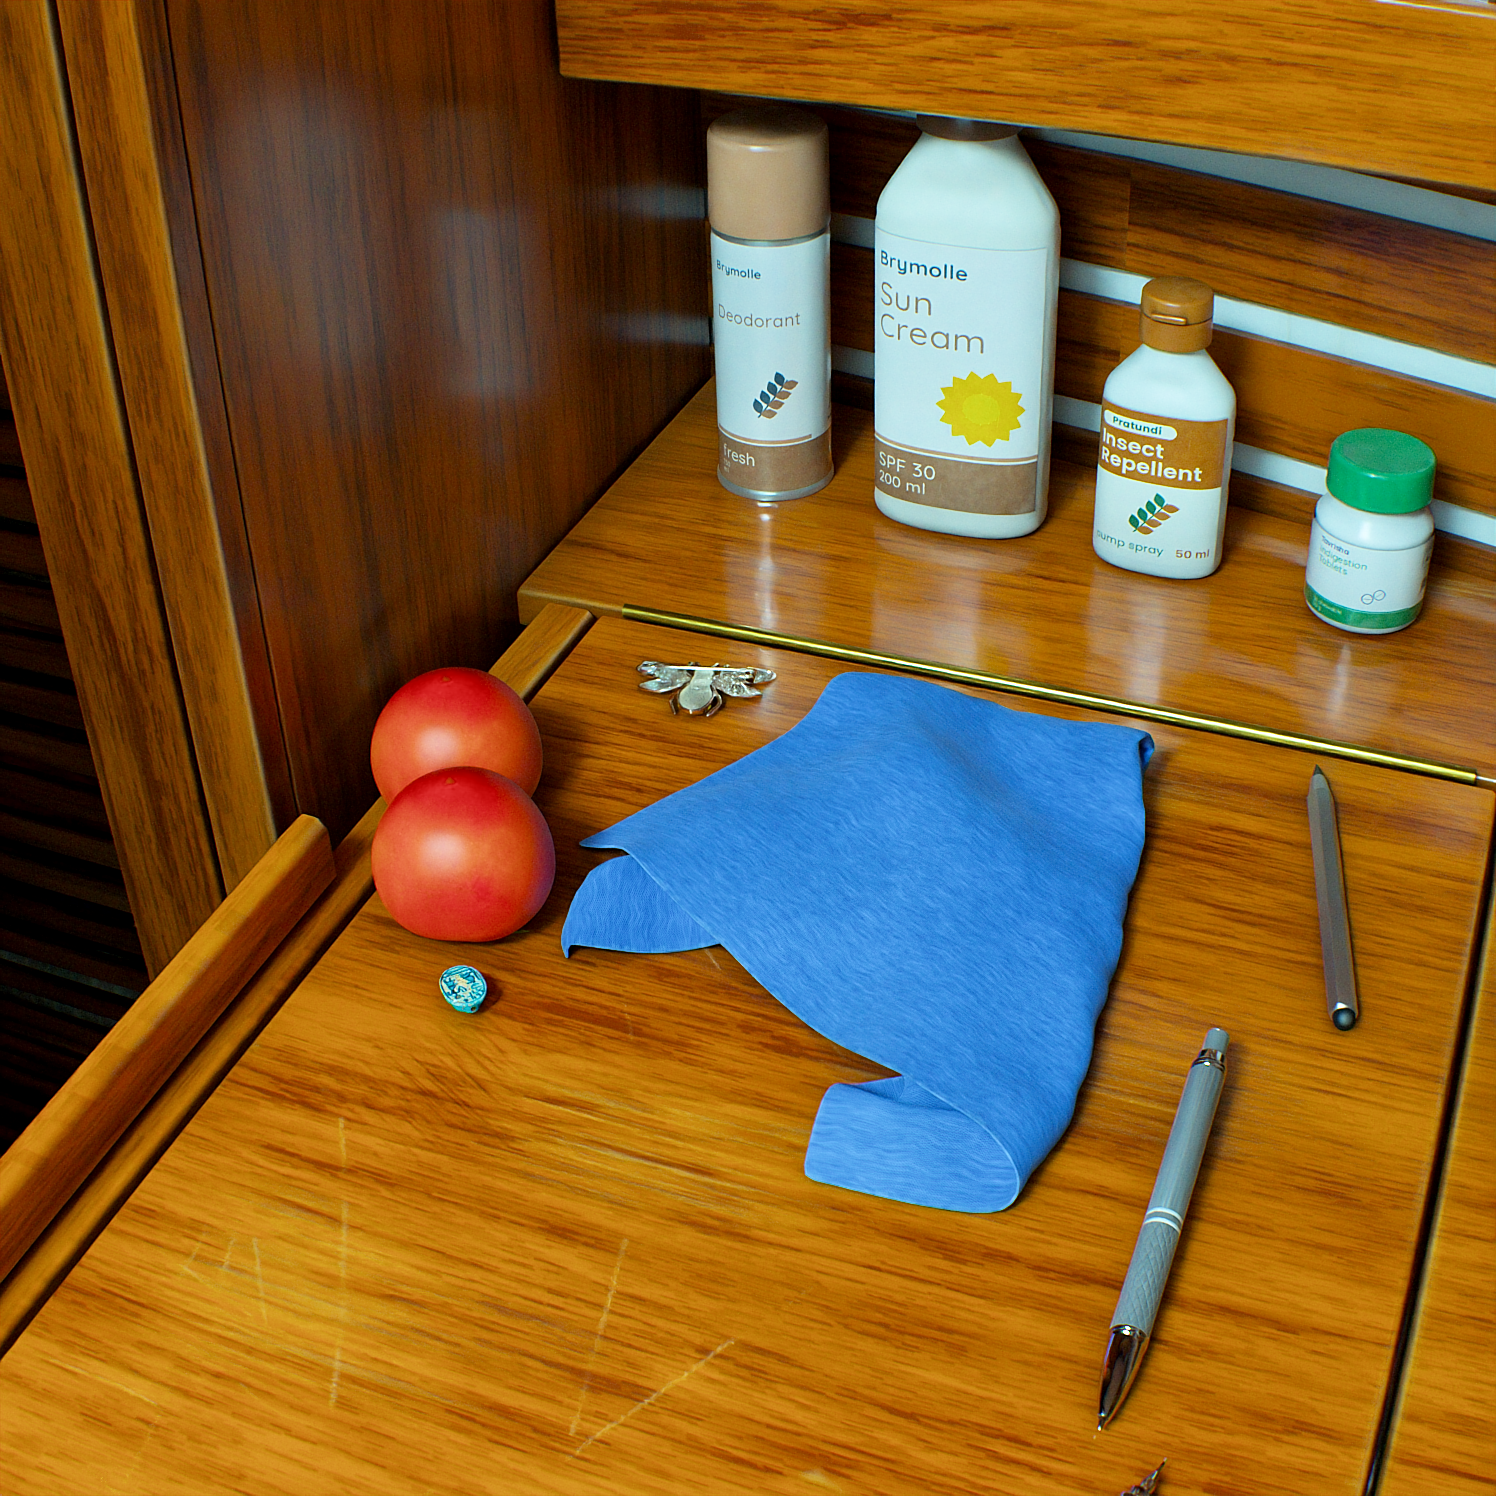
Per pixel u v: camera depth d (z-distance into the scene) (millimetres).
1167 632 802
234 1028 636
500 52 736
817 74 737
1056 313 813
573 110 801
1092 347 883
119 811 728
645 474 913
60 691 709
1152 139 706
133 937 774
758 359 853
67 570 669
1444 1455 496
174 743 697
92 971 804
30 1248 563
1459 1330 528
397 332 712
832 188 906
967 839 669
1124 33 687
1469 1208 562
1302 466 862
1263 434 858
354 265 676
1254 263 820
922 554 852
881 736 721
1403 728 747
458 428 769
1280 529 863
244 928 638
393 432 724
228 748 688
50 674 719
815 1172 580
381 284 695
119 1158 592
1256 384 848
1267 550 850
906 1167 575
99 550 658
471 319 760
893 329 820
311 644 702
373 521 724
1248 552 849
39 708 726
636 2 746
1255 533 861
